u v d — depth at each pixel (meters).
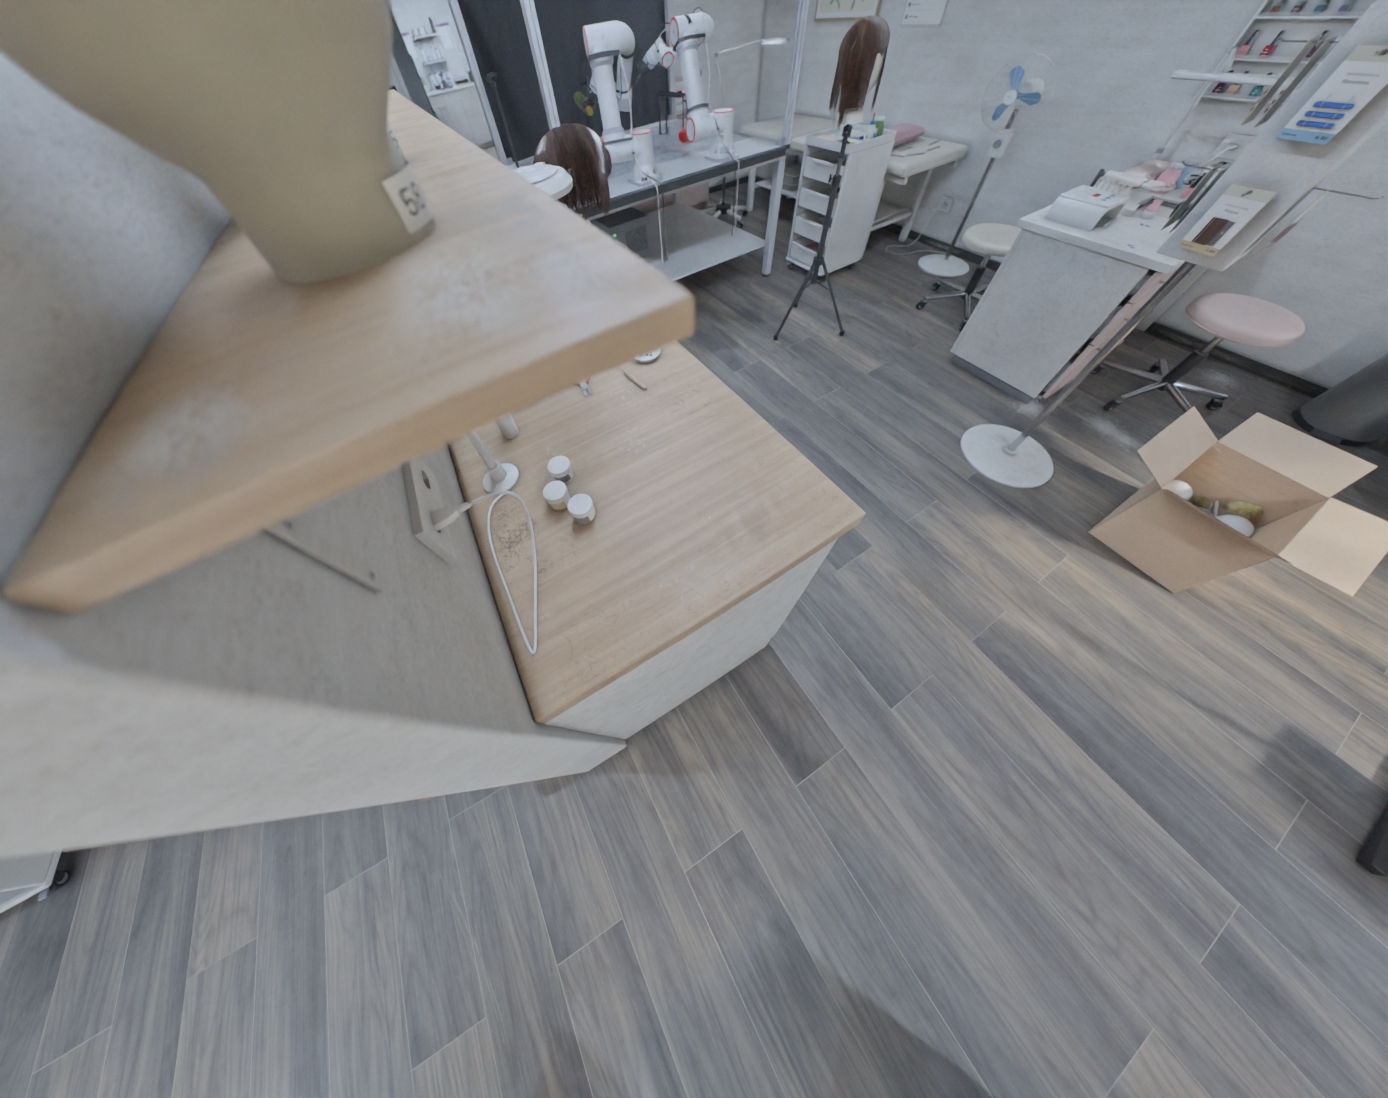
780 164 2.351
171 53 0.148
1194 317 1.523
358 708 0.249
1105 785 1.029
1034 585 1.384
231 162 0.190
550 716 0.565
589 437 0.880
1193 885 0.891
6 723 0.125
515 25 2.255
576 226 0.245
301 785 0.275
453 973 0.955
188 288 0.271
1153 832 0.958
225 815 0.250
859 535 1.594
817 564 0.783
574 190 1.031
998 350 1.905
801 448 1.904
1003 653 1.266
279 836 1.170
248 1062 0.885
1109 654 1.220
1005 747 1.113
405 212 0.246
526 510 0.662
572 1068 0.840
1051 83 2.038
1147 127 1.824
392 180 0.234
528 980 0.936
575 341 0.165
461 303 0.199
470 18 2.139
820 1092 0.783
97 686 0.135
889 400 2.032
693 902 0.996
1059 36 1.933
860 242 2.702
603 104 1.816
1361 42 0.682
